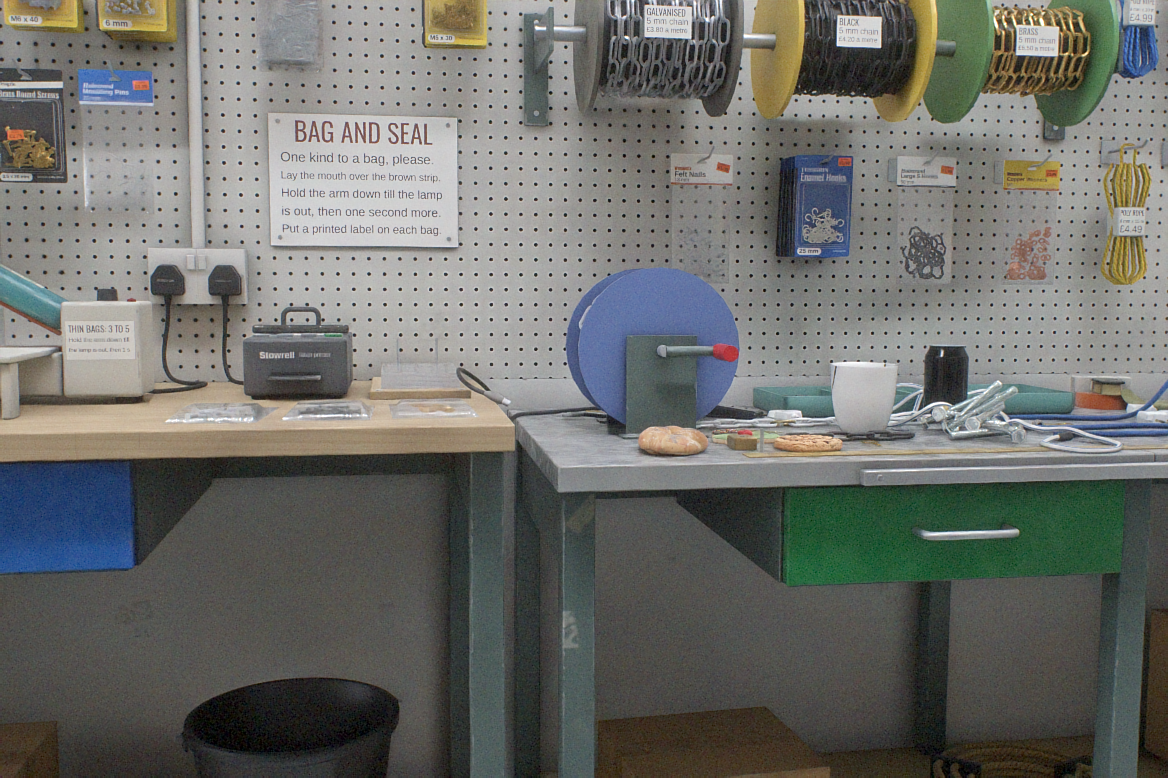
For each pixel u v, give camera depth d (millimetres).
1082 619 2161
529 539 1912
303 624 1925
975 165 2042
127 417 1376
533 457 1575
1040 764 1924
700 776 1600
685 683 2044
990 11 1745
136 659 1886
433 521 1944
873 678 2103
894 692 2112
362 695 1718
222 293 1796
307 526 1910
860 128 2001
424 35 1788
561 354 1953
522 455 1893
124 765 1898
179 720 1906
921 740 2080
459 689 1917
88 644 1871
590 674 1398
